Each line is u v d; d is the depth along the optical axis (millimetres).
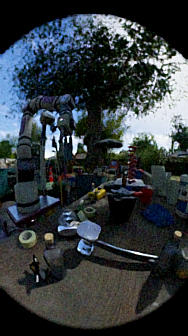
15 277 72
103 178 2385
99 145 6855
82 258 168
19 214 331
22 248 152
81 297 78
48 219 315
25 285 69
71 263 151
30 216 345
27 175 380
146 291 68
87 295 83
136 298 62
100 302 69
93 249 183
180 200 252
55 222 304
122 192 336
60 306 56
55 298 68
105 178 2558
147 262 126
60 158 9193
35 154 9937
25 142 394
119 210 280
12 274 74
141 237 215
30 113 431
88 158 7857
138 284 88
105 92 6272
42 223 283
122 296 74
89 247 185
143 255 132
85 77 4949
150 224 264
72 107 380
